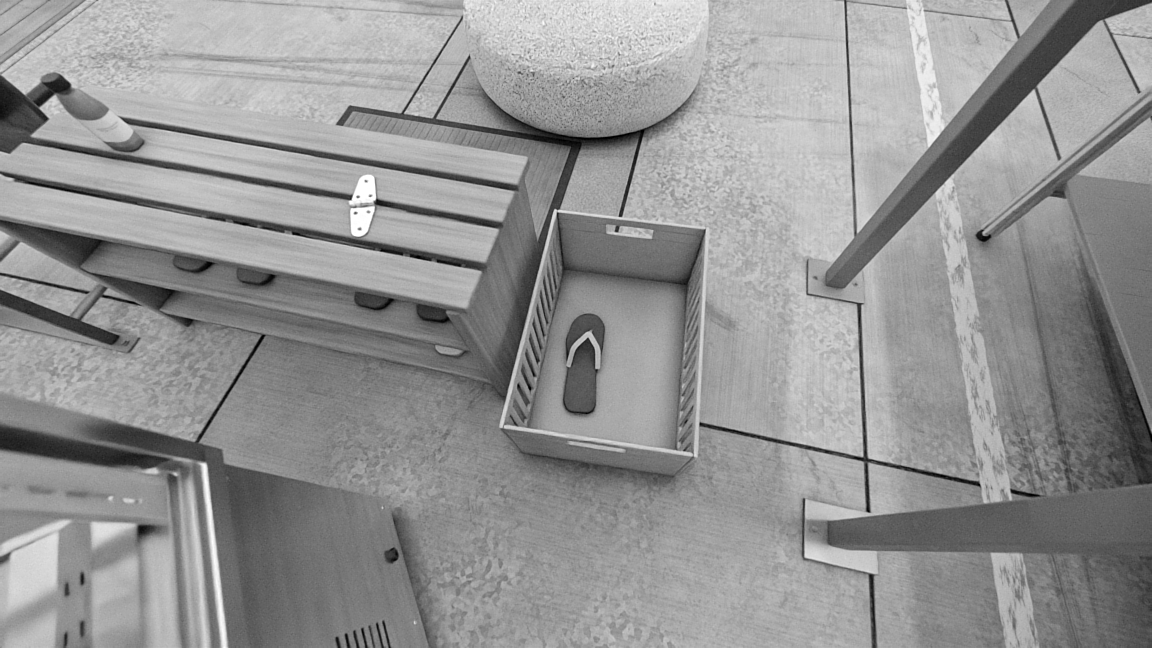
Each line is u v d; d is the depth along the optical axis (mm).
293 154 801
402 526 930
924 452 1002
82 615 375
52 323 1012
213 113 849
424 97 1538
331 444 1005
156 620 382
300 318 1047
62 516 334
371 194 757
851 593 878
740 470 983
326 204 748
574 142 1437
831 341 1125
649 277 1183
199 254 703
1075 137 1461
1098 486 971
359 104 1521
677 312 1152
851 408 1047
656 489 964
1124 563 904
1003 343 1125
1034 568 899
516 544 915
